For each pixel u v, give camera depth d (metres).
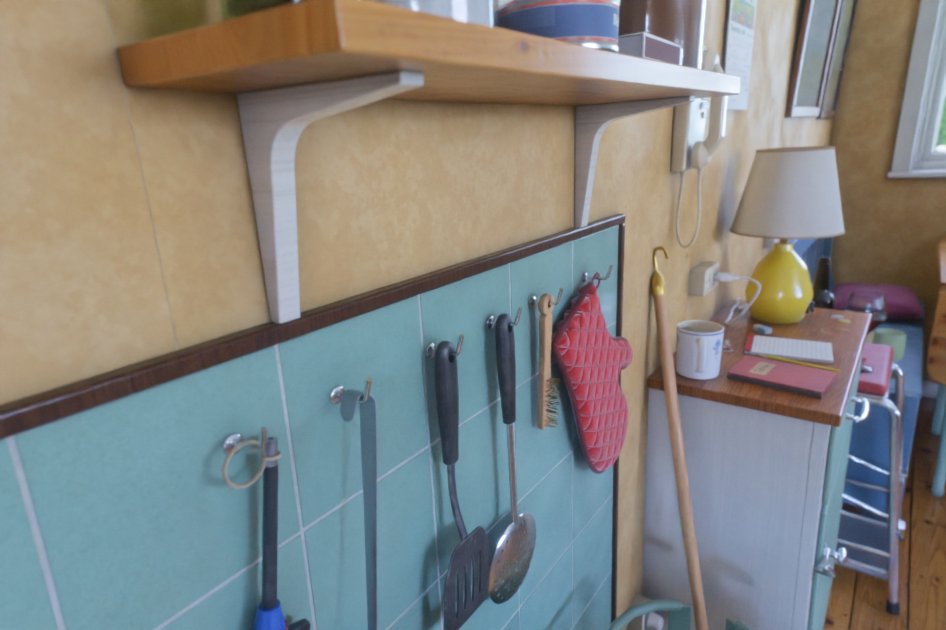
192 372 0.360
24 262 0.297
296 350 0.427
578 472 0.874
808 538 1.012
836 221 1.258
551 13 0.390
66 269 0.312
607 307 0.885
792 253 1.342
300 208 0.423
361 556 0.512
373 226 0.483
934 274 2.646
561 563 0.865
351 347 0.470
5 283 0.292
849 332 1.282
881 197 2.684
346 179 0.454
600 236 0.831
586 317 0.757
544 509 0.796
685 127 1.016
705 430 1.068
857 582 1.683
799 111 1.901
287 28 0.239
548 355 0.705
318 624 0.481
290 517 0.443
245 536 0.413
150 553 0.360
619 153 0.865
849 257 2.809
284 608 0.450
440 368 0.535
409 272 0.526
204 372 0.372
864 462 1.794
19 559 0.306
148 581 0.362
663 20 0.607
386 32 0.242
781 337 1.271
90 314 0.323
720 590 1.132
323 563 0.477
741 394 1.009
